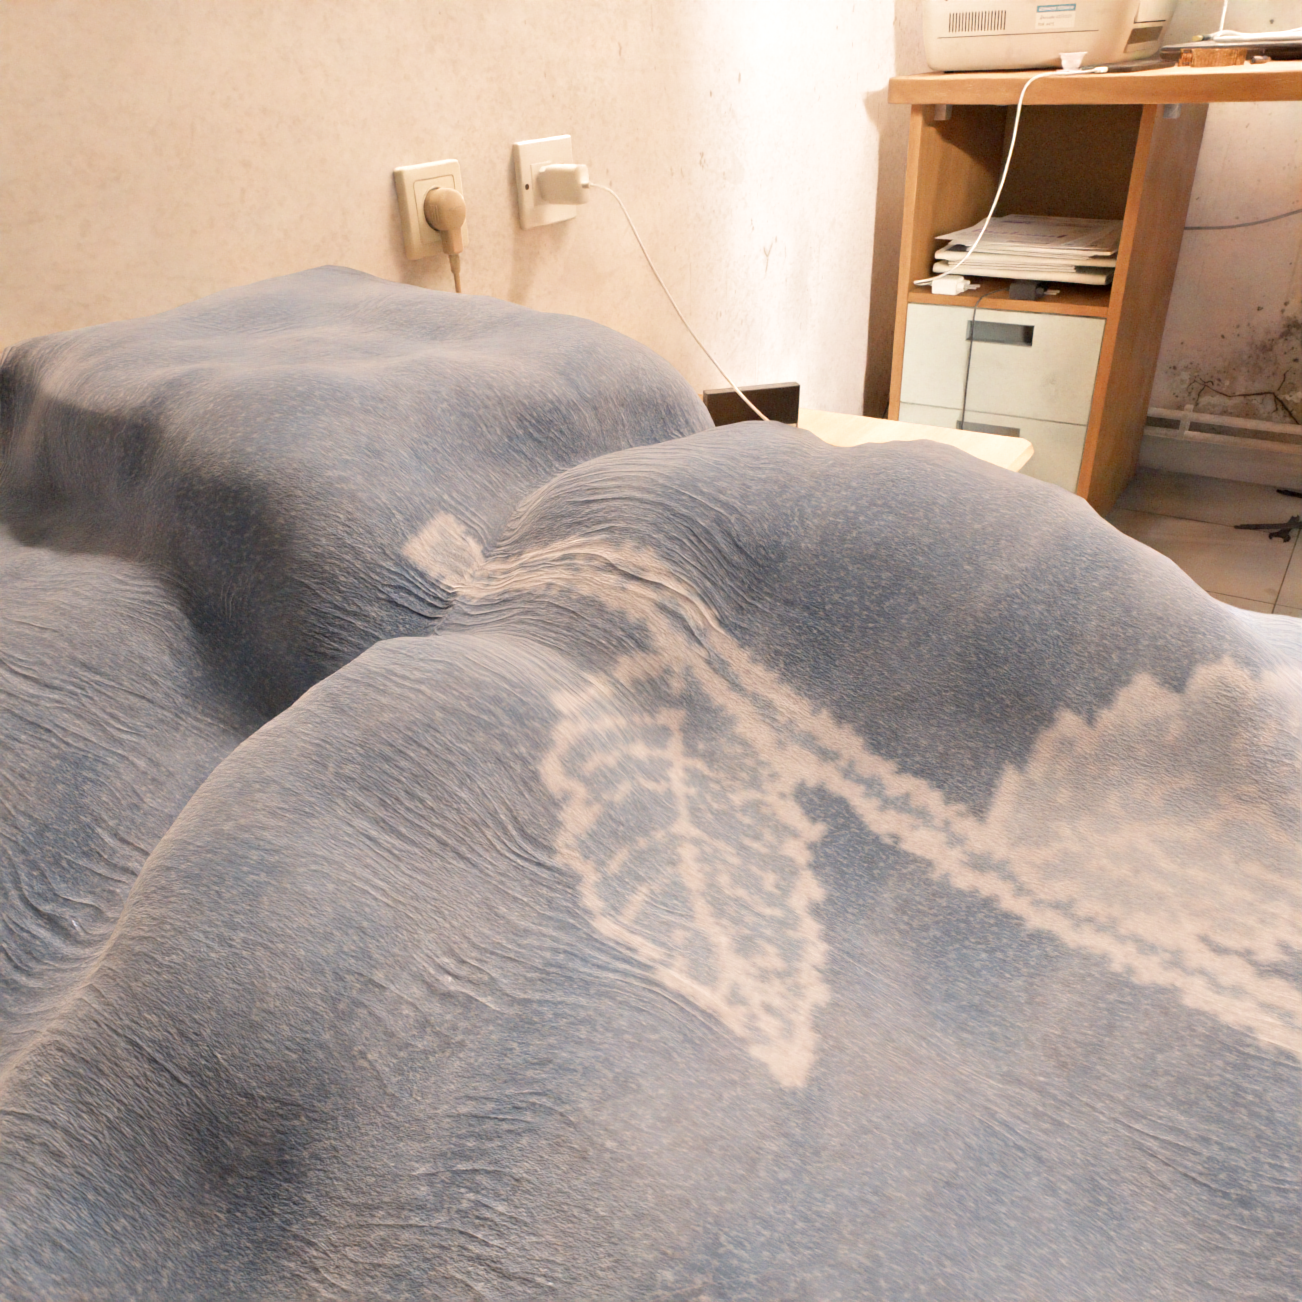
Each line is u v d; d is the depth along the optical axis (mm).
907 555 499
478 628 499
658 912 385
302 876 340
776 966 375
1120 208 1990
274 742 384
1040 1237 296
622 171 1287
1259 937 407
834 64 1659
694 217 1441
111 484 585
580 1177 276
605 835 401
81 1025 315
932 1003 382
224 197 866
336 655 495
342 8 913
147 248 824
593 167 1241
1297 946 404
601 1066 308
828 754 474
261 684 506
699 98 1382
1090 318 1693
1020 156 2043
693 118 1382
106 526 587
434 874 361
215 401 549
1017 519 512
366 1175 291
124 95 781
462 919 351
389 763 378
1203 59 1477
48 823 439
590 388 638
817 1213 279
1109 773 461
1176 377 2135
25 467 657
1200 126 1835
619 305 1350
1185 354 2108
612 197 1284
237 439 527
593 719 440
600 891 385
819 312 1834
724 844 432
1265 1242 308
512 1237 268
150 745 477
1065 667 478
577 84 1183
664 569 488
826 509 516
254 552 508
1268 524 1938
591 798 407
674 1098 302
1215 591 1745
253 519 508
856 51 1709
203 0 812
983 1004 384
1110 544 515
